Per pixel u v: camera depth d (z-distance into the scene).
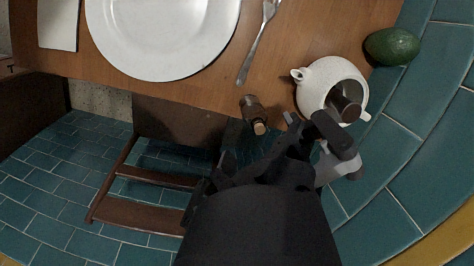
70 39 0.192
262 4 0.209
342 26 0.226
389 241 0.175
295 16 0.219
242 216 0.052
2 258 0.206
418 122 0.177
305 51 0.252
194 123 0.638
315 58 0.259
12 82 0.425
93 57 0.224
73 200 0.512
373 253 0.192
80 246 0.397
